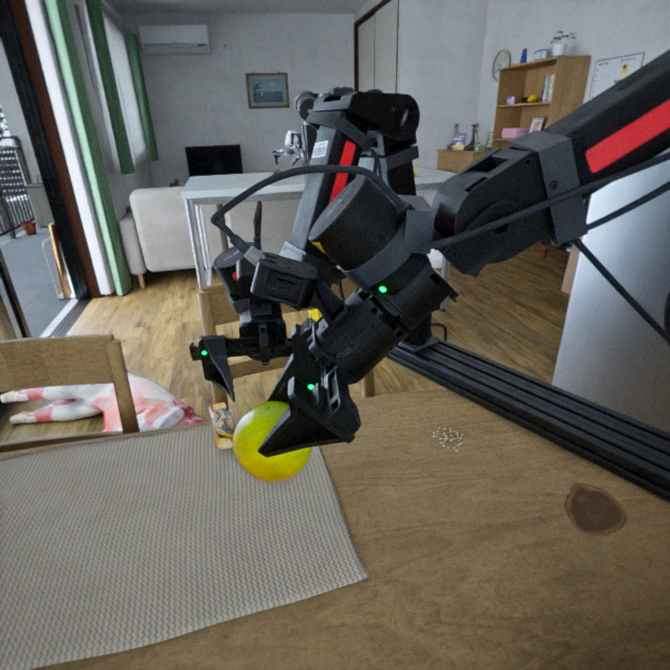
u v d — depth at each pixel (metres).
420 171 2.693
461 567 0.436
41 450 0.620
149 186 5.918
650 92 0.291
